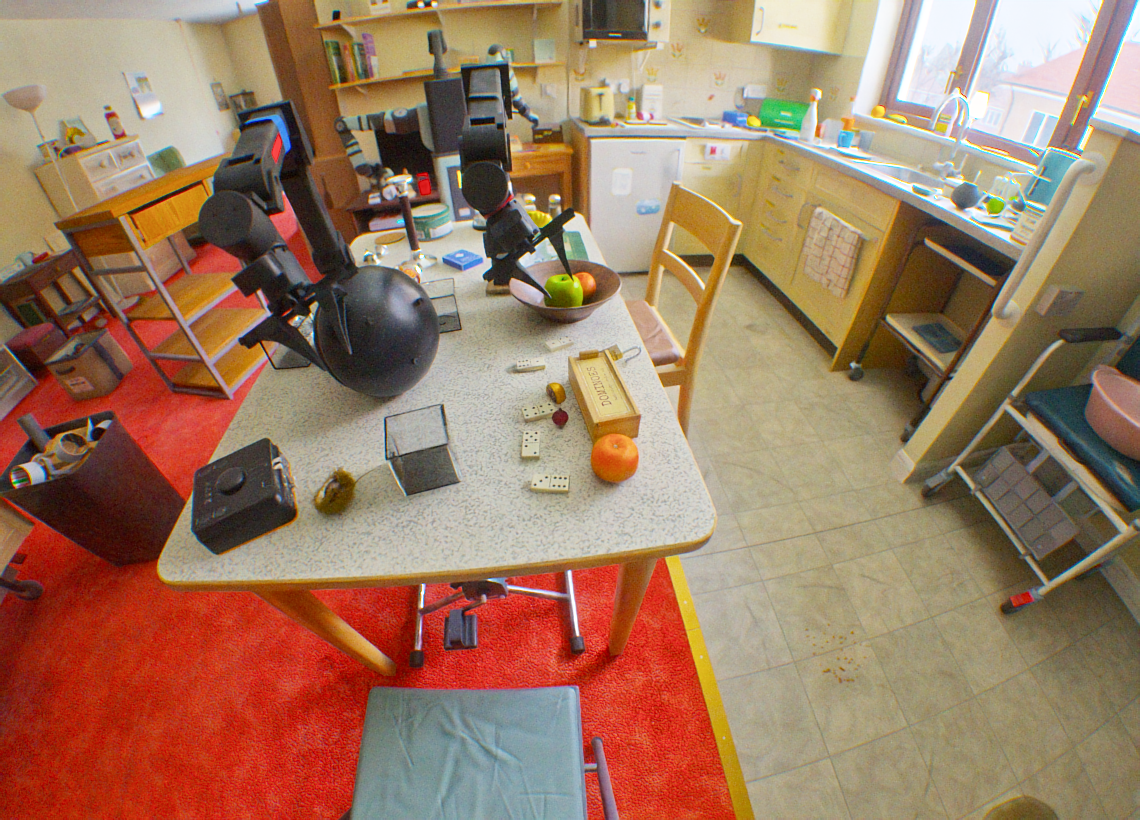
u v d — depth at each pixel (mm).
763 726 879
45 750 708
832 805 730
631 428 579
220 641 1018
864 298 1589
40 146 2001
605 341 770
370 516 506
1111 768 611
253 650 1010
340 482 497
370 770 495
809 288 1953
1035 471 1027
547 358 735
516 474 553
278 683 952
